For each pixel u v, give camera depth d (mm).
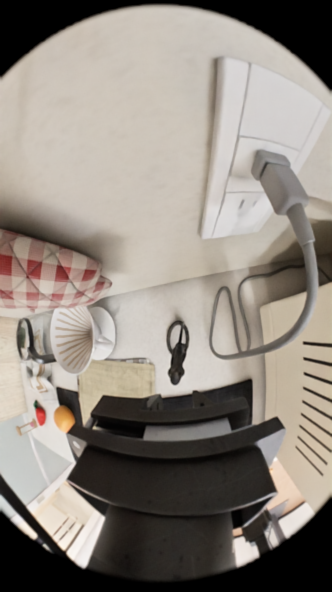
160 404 99
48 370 287
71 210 74
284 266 228
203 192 81
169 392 235
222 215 92
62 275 82
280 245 161
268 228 121
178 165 62
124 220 97
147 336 260
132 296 278
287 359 132
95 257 137
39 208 60
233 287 245
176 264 192
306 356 95
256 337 221
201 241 143
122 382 250
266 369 189
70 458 234
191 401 221
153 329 260
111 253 137
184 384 233
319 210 75
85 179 58
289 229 119
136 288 270
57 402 271
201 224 113
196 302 254
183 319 253
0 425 304
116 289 254
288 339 53
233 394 208
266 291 230
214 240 143
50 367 288
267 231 127
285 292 220
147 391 237
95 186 64
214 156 51
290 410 108
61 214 73
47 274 74
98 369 263
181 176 69
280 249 175
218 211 89
